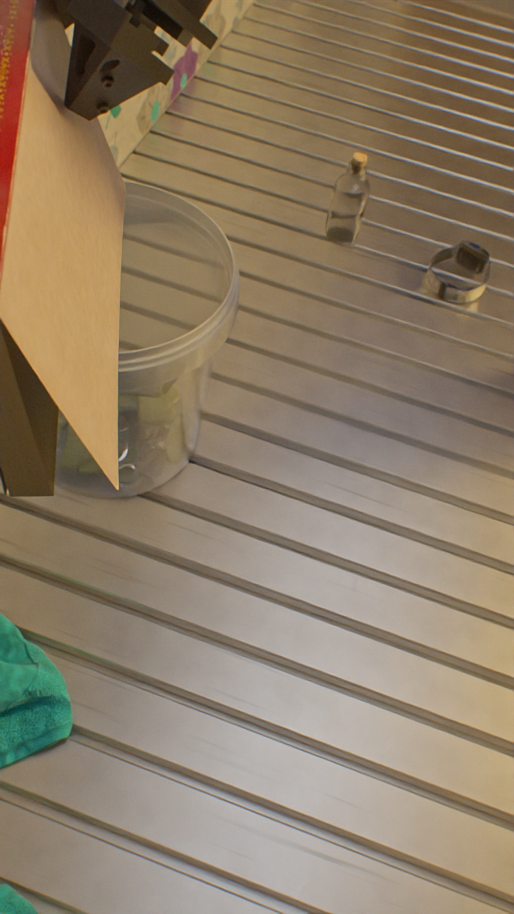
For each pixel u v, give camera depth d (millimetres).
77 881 495
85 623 597
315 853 521
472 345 833
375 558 661
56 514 653
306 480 701
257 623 614
